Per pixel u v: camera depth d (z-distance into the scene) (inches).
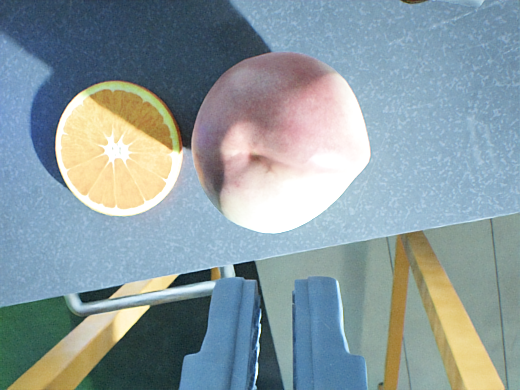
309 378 4.48
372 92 11.31
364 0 10.78
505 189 11.25
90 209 13.73
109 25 12.17
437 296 24.93
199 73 12.05
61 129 12.99
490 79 10.67
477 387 17.20
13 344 60.76
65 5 12.26
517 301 46.22
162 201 13.21
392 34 10.86
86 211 13.78
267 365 53.99
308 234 12.61
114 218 13.65
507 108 10.76
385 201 11.95
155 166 12.73
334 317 5.18
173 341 55.69
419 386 50.85
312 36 11.24
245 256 13.14
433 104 11.09
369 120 11.50
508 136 10.92
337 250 48.74
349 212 12.22
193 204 13.05
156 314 55.18
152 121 12.41
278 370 53.88
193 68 12.04
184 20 11.76
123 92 12.36
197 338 54.92
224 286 5.79
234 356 4.82
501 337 47.53
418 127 11.30
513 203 11.30
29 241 14.45
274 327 52.55
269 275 51.03
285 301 51.45
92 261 14.18
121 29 12.14
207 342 5.04
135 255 13.83
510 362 48.02
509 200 11.30
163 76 12.26
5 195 14.19
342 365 4.53
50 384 18.73
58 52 12.65
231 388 4.48
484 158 11.17
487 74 10.65
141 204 13.11
